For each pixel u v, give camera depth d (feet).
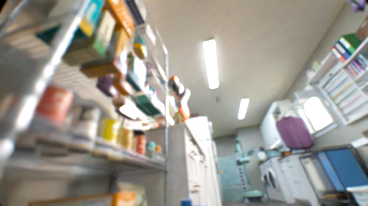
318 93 8.545
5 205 1.809
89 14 2.024
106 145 1.771
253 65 9.285
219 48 7.960
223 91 11.523
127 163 2.821
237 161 13.898
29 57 2.408
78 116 1.541
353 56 5.682
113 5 2.896
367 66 5.361
